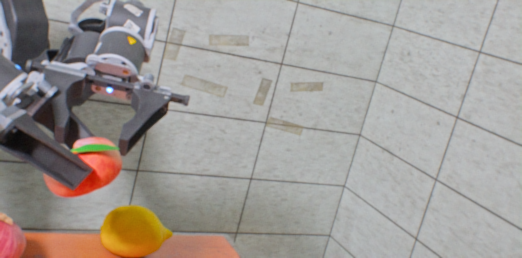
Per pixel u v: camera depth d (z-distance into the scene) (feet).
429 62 4.836
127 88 2.279
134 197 4.653
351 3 4.989
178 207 4.854
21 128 1.704
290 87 4.976
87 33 2.622
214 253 2.658
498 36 4.303
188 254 2.588
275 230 5.370
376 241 5.124
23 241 2.141
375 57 5.271
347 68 5.174
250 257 5.338
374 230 5.160
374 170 5.244
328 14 4.923
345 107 5.295
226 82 4.699
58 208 4.411
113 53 2.248
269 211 5.275
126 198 4.626
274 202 5.269
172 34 4.383
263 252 5.386
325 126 5.262
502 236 4.091
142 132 2.186
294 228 5.460
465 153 4.427
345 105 5.288
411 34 5.048
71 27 2.629
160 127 4.569
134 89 2.218
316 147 5.289
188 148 4.730
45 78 2.153
